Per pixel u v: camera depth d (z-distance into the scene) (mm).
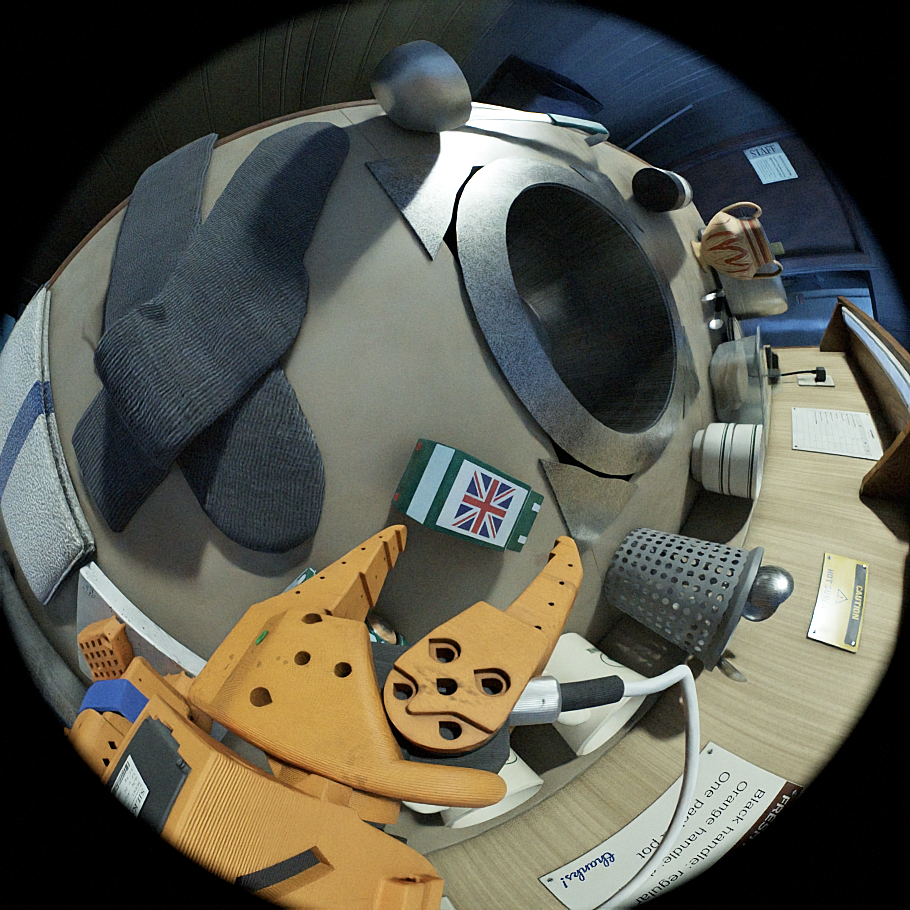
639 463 226
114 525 68
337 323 120
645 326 286
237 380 92
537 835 81
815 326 954
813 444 205
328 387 123
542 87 349
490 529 120
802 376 299
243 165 66
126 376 52
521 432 170
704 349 313
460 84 57
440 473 111
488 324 149
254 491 106
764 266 242
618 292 295
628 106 487
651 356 286
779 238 564
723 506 280
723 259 267
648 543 209
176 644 86
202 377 80
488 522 119
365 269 121
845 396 162
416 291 134
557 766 144
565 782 124
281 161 77
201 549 100
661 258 248
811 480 182
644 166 257
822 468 171
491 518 120
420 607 154
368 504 137
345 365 125
